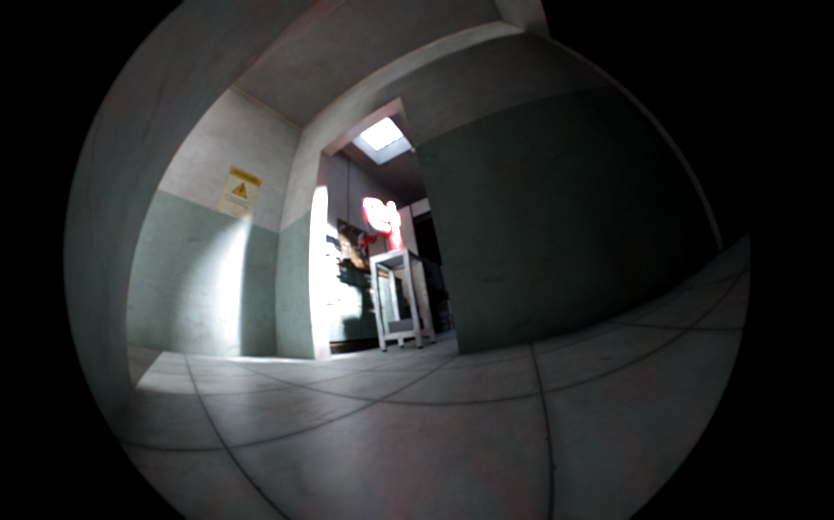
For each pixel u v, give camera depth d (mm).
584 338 455
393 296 2063
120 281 113
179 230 1037
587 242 689
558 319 696
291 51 1397
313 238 1678
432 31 1480
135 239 175
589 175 714
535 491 62
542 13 594
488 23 1284
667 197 438
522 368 413
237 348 1290
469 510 64
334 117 2157
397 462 149
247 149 1779
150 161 142
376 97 1791
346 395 431
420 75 1544
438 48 1579
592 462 59
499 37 1187
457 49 1417
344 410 325
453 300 951
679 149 308
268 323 1649
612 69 492
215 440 116
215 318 1202
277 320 1700
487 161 1015
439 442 184
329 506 72
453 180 1096
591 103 709
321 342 1431
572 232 733
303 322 1476
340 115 2082
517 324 781
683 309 169
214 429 142
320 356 1375
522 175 901
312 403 360
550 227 791
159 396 139
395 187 4897
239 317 1408
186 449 63
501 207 929
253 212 1788
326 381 597
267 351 1534
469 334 875
